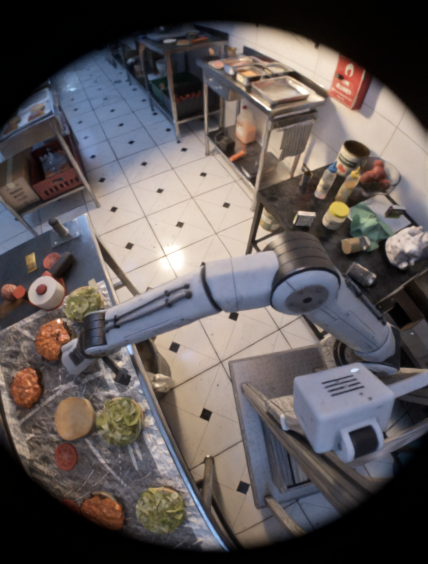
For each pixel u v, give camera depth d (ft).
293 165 5.639
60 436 1.786
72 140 6.876
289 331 5.011
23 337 2.155
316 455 1.251
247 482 3.829
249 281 1.036
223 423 4.273
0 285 2.411
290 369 4.145
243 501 3.688
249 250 5.456
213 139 6.642
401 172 3.551
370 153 3.735
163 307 1.134
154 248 5.952
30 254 2.568
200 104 7.183
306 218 3.474
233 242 6.008
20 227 6.369
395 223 3.679
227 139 6.305
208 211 6.457
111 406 1.791
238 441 4.135
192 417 4.322
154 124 8.393
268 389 4.005
